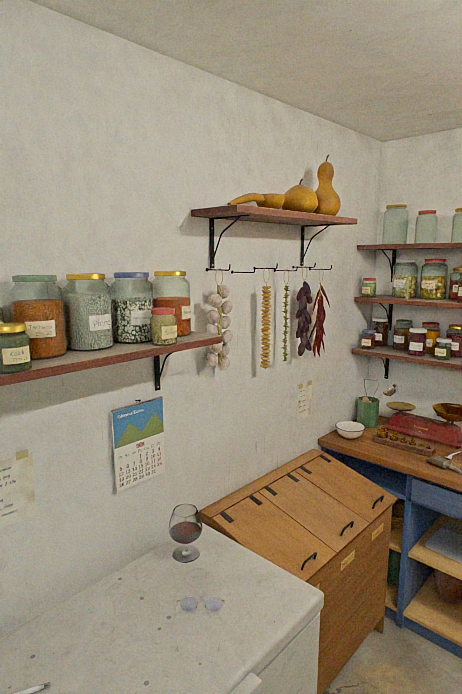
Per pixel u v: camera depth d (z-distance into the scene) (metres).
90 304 1.187
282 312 2.037
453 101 1.852
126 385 1.475
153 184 1.451
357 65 1.500
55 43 1.174
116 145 1.338
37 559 1.325
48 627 1.215
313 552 1.675
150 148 1.425
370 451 2.234
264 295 1.812
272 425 2.093
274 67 1.513
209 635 1.186
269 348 2.001
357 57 1.440
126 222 1.397
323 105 1.893
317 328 2.107
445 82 1.650
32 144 1.166
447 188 2.312
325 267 2.247
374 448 2.269
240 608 1.277
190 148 1.540
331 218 1.819
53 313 1.112
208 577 1.402
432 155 2.339
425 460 2.133
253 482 2.014
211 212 1.499
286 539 1.710
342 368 2.507
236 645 1.155
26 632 1.199
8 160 1.130
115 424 1.438
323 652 1.776
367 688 1.945
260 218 1.661
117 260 1.391
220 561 1.476
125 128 1.353
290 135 1.918
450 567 2.078
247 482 2.012
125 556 1.563
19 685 1.050
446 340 2.221
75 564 1.421
